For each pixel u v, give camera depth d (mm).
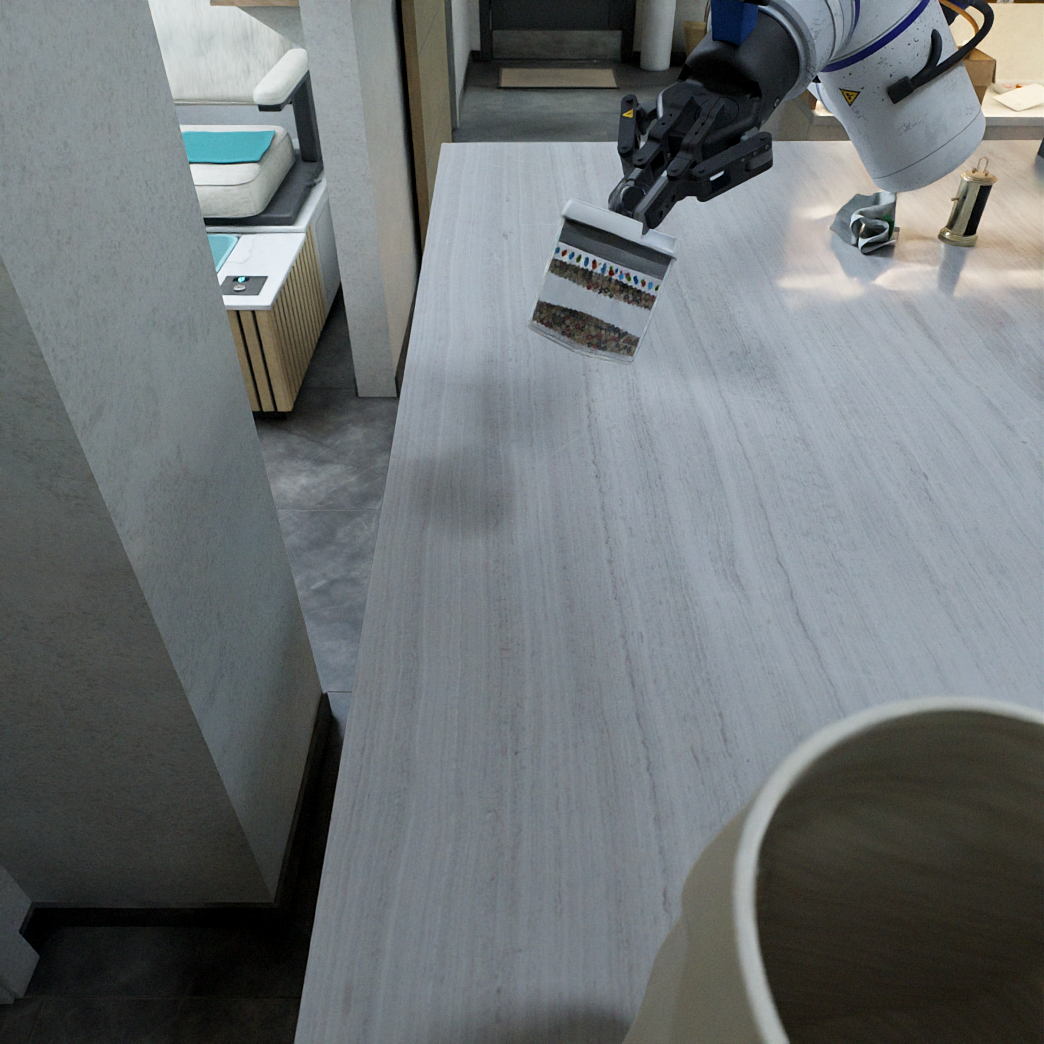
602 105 5101
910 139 711
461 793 608
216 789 1179
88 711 1063
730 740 643
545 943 530
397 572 778
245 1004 1347
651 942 531
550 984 512
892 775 275
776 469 897
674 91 634
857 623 733
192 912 1402
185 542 1038
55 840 1269
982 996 363
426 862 569
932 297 1199
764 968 387
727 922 198
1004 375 1042
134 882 1355
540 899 551
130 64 892
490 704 667
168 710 1062
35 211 722
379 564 785
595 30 5770
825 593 760
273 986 1367
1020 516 841
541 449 922
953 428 955
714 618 737
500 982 512
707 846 265
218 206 2565
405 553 797
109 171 849
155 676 1019
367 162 2210
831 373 1043
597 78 5546
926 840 284
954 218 1321
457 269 1261
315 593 2028
